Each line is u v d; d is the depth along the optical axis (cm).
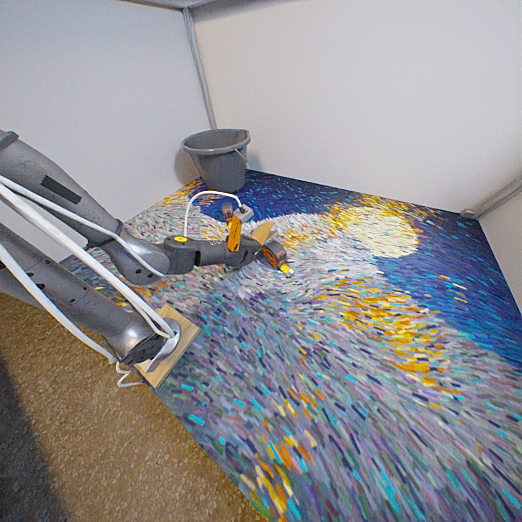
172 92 70.7
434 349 36.2
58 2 41.2
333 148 72.4
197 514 71.1
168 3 57.2
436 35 42.3
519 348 35.6
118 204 68.9
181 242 29.5
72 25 44.1
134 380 103.4
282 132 78.5
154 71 62.8
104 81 52.7
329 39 51.5
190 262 31.6
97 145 56.8
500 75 41.8
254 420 30.4
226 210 63.4
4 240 13.5
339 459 27.0
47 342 121.1
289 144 80.8
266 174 98.3
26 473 81.0
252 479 26.1
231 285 49.5
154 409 94.0
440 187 63.3
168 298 47.7
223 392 33.3
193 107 81.2
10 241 13.8
